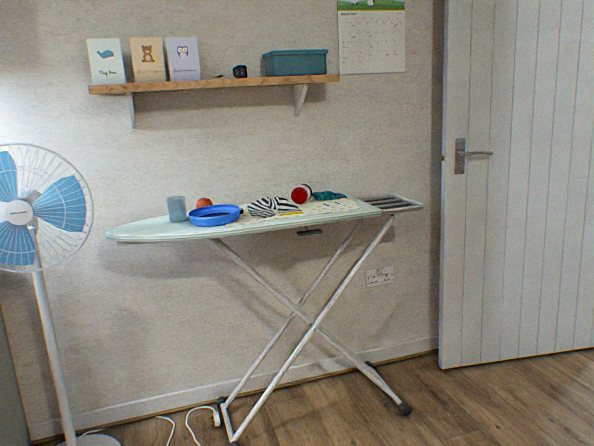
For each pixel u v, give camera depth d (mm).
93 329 1961
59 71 1726
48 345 1694
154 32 1790
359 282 2286
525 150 2121
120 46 1767
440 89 2192
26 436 1930
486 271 2231
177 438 1957
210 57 1868
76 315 1929
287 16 1921
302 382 2279
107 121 1808
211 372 2159
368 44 2037
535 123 2100
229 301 2111
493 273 2240
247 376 2080
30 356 1911
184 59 1724
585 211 2244
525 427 1911
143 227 1704
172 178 1924
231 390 2192
